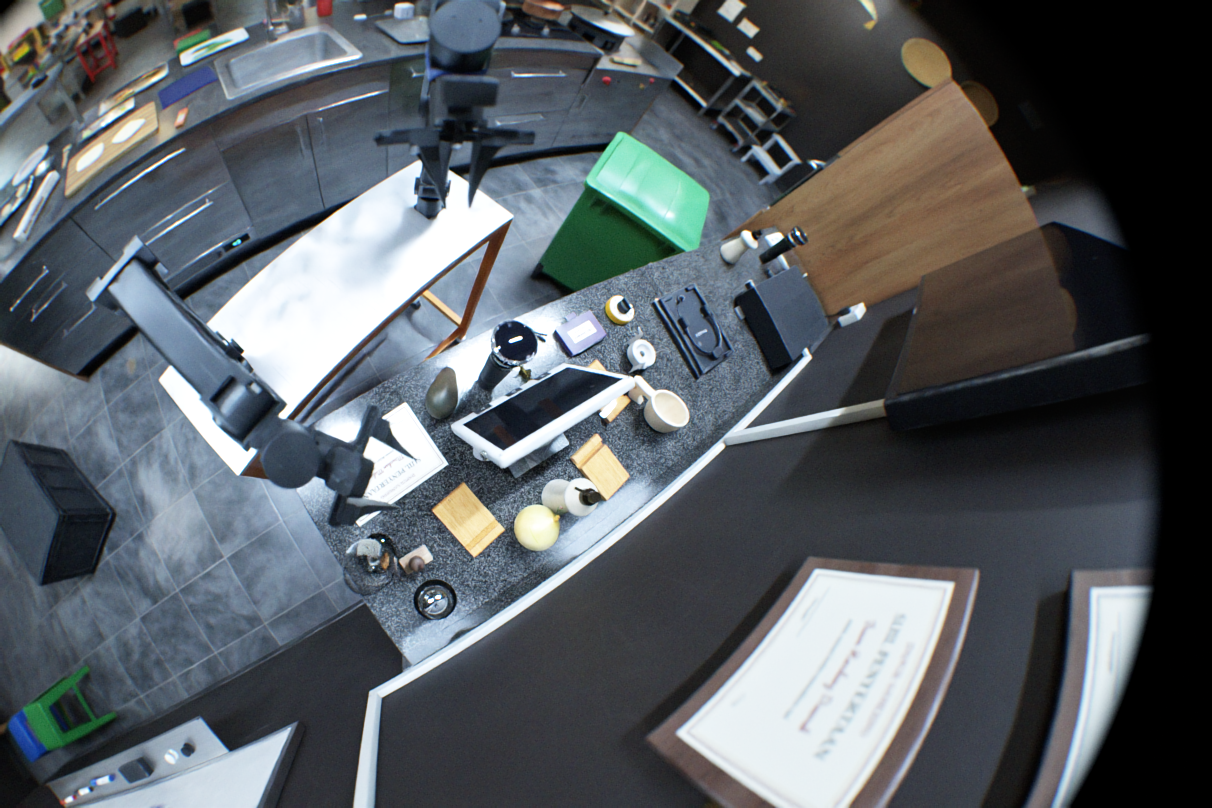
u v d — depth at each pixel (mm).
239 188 1021
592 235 1313
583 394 592
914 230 599
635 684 320
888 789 69
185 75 589
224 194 996
